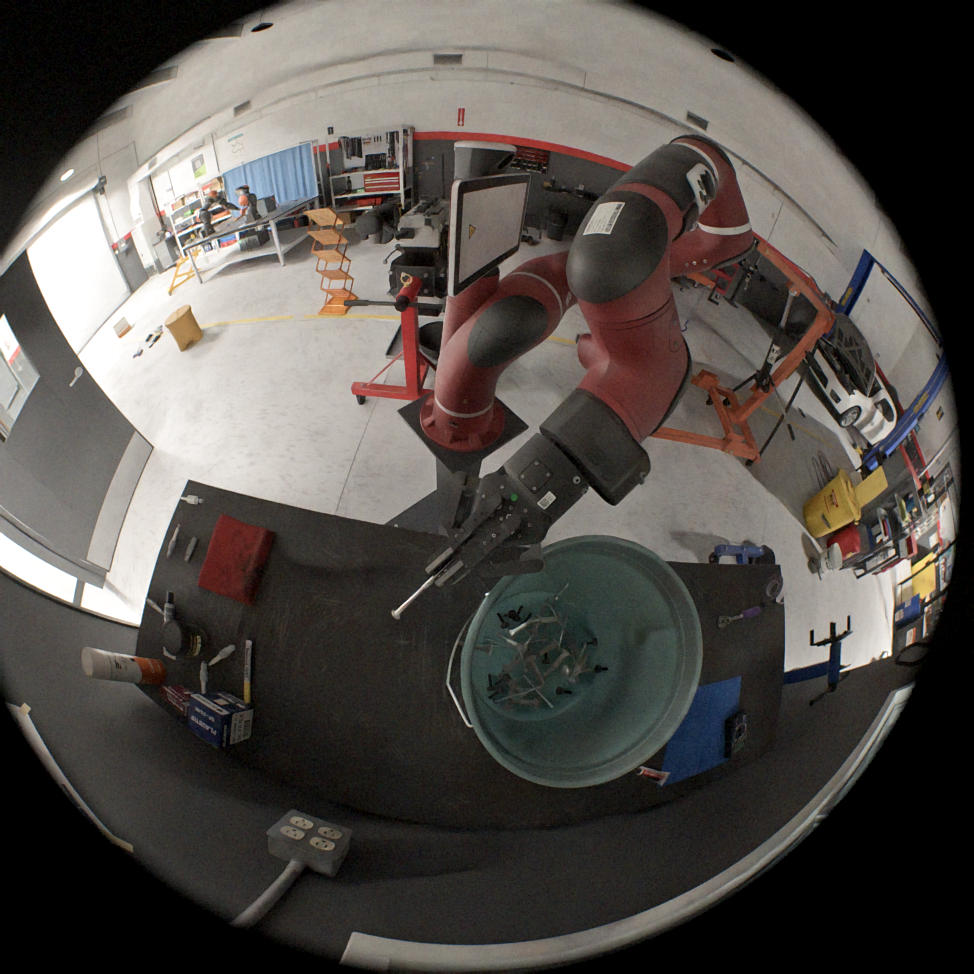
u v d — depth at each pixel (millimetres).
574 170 3112
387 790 370
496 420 769
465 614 561
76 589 1001
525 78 1745
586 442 250
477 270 391
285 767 366
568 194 3162
